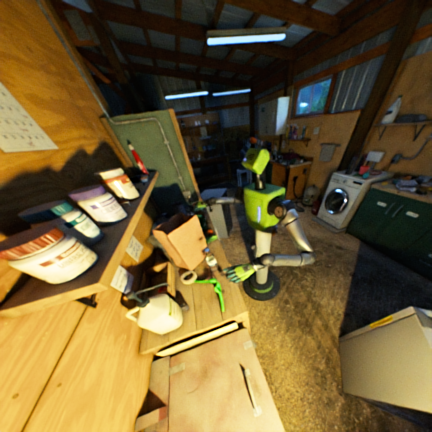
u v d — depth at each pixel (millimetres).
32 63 624
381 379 777
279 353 1319
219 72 3850
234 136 5197
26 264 290
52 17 891
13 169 427
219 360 697
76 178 650
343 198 2176
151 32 2510
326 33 2061
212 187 5296
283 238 2567
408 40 1539
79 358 431
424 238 1543
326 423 991
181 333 701
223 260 1049
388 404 754
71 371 402
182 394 622
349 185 2059
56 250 312
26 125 504
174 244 795
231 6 1951
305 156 3206
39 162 510
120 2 1964
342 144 2411
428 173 1711
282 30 1891
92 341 483
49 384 352
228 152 5492
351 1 1806
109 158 996
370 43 1850
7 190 397
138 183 1066
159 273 1001
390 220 1773
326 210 2536
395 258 1919
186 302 826
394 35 1557
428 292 1565
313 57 2484
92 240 462
